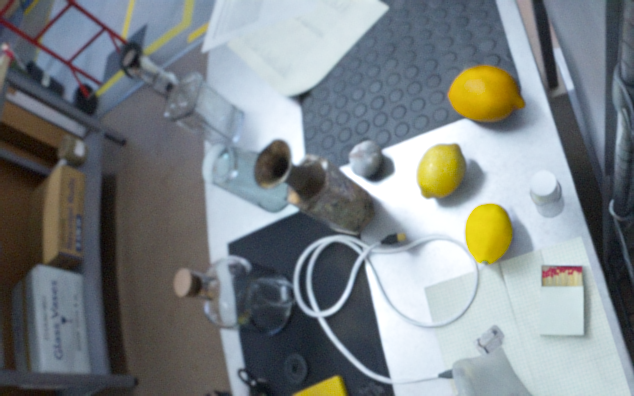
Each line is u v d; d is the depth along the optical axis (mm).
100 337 1384
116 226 1641
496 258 662
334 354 686
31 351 1096
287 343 687
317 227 706
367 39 743
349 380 682
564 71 1497
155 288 1608
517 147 721
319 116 728
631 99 372
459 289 698
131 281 1611
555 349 689
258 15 757
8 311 1168
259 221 711
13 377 864
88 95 1613
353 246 698
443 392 683
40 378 996
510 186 714
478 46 738
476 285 694
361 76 735
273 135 728
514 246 705
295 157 722
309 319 691
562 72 1497
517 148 720
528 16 1716
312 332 689
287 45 746
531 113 726
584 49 527
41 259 1251
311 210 569
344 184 613
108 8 1813
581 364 687
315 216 607
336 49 741
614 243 903
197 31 1749
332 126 725
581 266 690
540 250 704
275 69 742
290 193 568
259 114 733
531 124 724
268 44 749
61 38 1811
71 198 1362
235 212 713
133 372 1567
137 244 1630
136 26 1777
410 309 695
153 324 1591
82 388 1358
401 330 692
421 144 722
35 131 1308
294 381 672
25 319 1110
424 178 659
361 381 682
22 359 1092
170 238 1631
